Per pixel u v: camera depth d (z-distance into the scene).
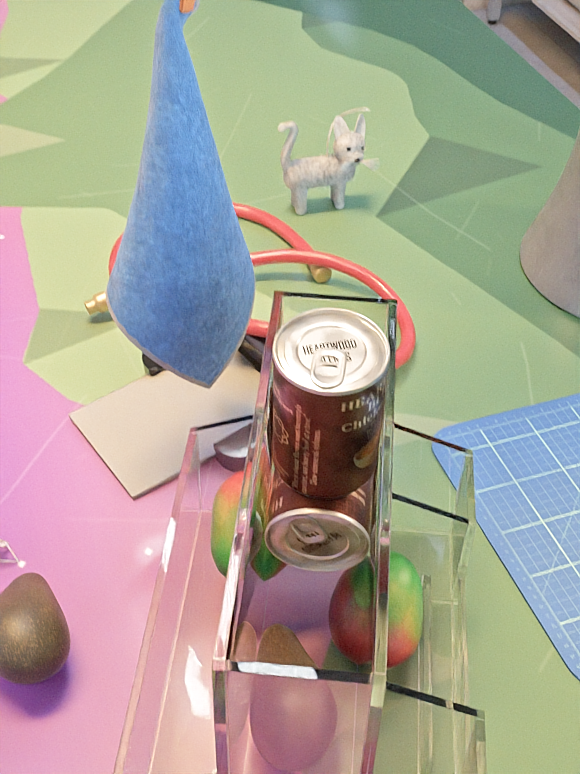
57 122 1.452
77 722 0.806
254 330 1.030
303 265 1.229
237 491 0.830
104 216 1.292
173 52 0.753
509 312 1.175
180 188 0.799
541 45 3.669
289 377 0.678
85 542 0.931
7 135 1.424
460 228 1.291
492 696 0.830
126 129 1.442
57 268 1.215
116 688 0.828
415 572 0.829
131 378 1.084
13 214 1.291
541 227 1.204
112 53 1.603
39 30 1.653
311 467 0.731
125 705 0.817
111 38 1.639
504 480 0.991
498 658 0.855
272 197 1.330
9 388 1.070
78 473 0.989
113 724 0.806
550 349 1.132
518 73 1.586
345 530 0.763
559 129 1.469
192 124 0.779
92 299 1.136
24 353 1.108
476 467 1.002
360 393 0.679
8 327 1.138
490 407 1.065
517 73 1.586
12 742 0.793
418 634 0.814
